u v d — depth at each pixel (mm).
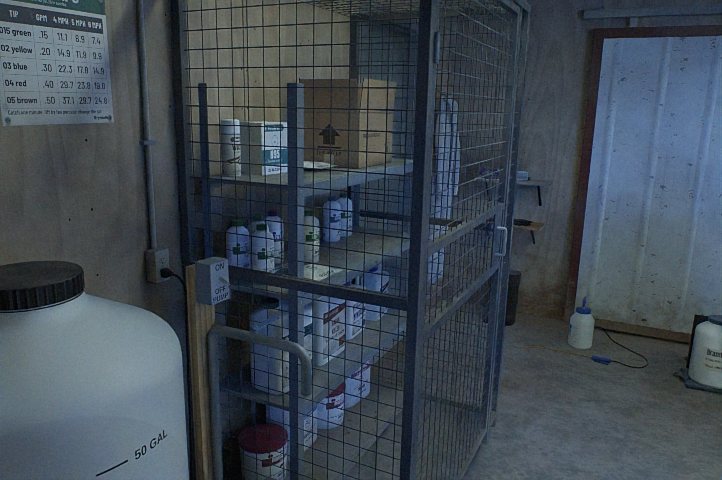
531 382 3496
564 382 3503
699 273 3977
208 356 1595
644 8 3808
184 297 2073
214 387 1611
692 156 3861
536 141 4370
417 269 1619
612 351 3976
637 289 4174
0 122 1404
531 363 3761
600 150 4116
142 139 1813
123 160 1756
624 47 3920
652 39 3835
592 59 4014
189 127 1932
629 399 3307
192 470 2227
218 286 1533
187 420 2167
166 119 1894
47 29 1482
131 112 1762
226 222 2237
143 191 1843
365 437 2661
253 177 2014
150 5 1776
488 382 2729
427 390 3370
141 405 1058
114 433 1013
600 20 4015
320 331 2310
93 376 1009
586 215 4245
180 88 1882
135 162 1799
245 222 2346
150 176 1836
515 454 2754
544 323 4482
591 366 3733
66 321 1084
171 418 1159
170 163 1934
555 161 4336
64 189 1586
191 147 1952
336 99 2331
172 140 1929
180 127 1914
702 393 3391
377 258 2470
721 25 3635
